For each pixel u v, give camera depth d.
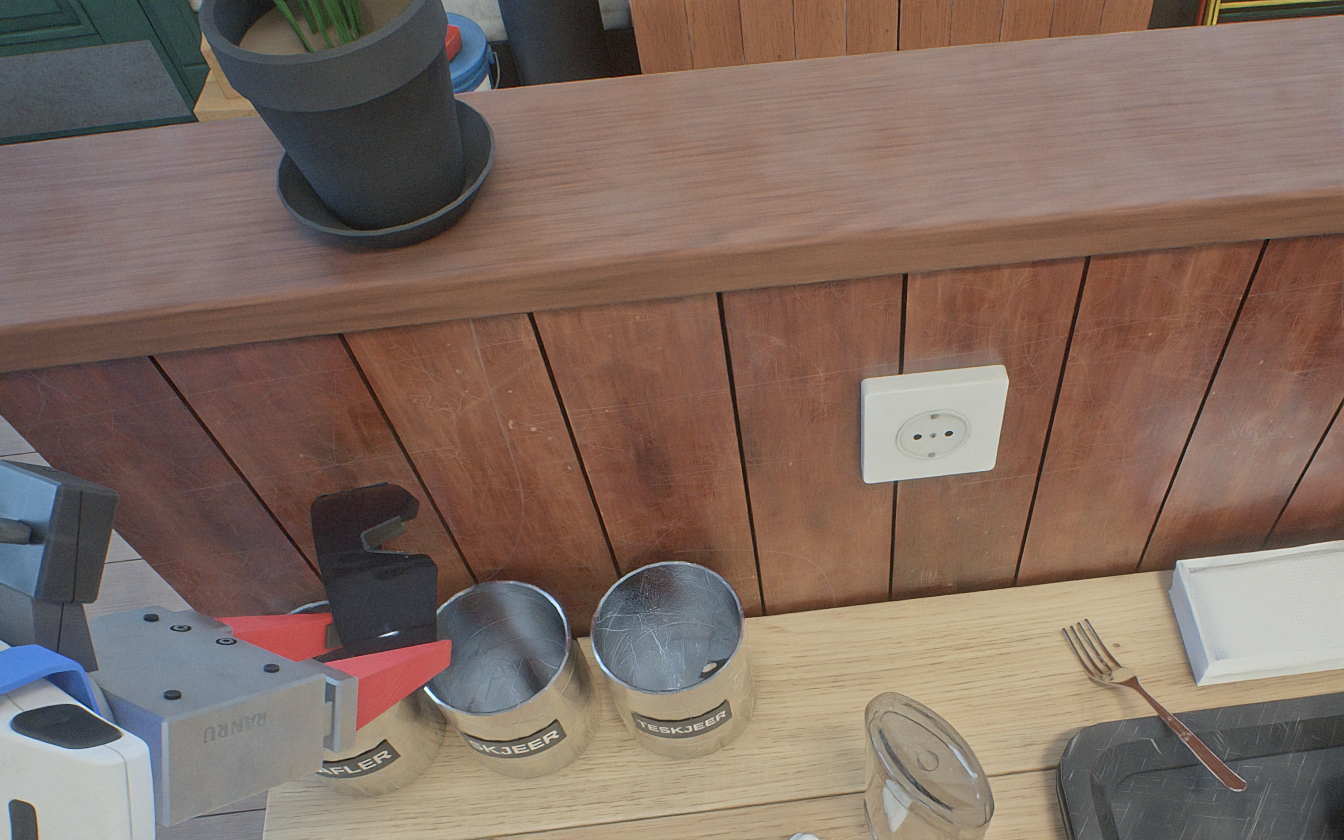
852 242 0.548
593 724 0.792
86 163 0.584
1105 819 0.737
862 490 0.735
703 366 0.618
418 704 0.754
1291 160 0.566
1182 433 0.723
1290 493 0.805
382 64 0.464
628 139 0.582
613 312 0.575
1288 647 0.778
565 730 0.755
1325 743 0.762
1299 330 0.650
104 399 0.582
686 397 0.638
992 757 0.791
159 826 1.733
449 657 0.574
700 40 2.106
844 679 0.822
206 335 0.548
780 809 0.775
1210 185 0.558
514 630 0.796
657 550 0.766
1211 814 0.742
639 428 0.656
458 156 0.544
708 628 0.818
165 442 0.616
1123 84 0.597
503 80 2.532
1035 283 0.593
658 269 0.548
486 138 0.556
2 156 0.589
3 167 0.585
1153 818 0.742
